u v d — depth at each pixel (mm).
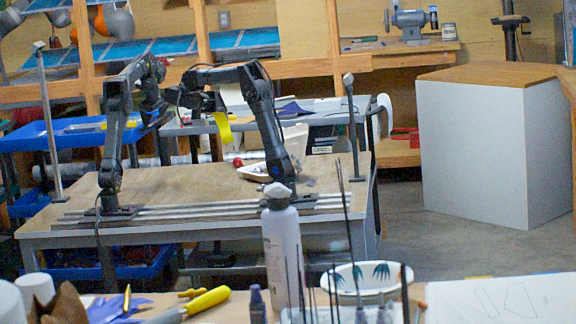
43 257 4264
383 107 3835
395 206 5344
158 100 3328
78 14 4383
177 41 4612
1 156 4080
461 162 4904
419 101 5056
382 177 6020
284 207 1625
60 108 6674
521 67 4993
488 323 1458
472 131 4789
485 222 4860
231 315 1666
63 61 4620
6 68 6669
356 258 2899
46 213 3221
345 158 3574
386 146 5922
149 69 3256
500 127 4626
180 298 1775
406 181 5858
